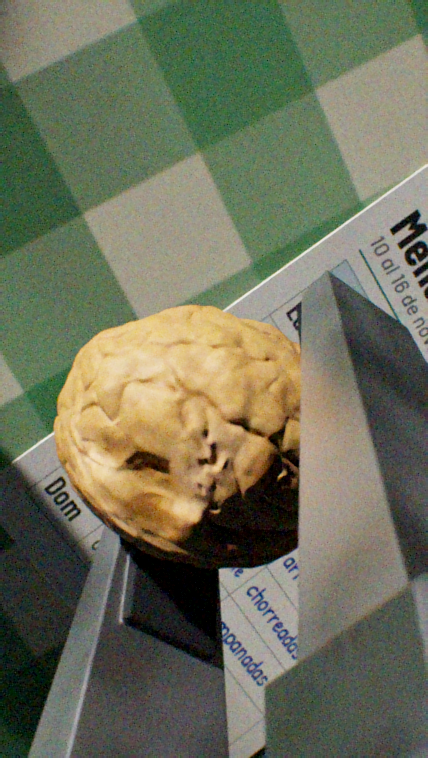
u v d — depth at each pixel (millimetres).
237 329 117
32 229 397
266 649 480
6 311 401
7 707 443
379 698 60
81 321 413
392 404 100
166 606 126
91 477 112
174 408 109
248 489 112
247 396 111
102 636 118
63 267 405
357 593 75
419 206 452
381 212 446
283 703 68
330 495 88
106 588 125
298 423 114
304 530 88
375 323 121
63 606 440
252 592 470
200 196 418
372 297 455
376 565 75
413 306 463
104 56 391
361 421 91
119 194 406
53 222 399
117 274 413
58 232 401
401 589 64
